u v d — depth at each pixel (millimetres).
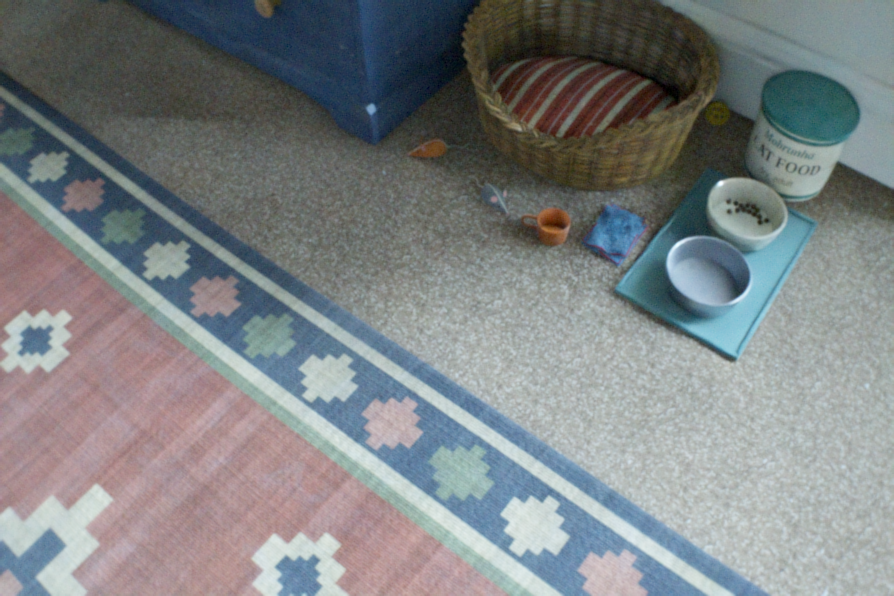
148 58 1504
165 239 1227
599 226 1219
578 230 1233
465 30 1412
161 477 996
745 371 1083
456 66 1434
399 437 1027
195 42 1529
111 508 970
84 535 949
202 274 1185
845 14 1156
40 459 1009
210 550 940
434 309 1150
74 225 1247
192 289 1169
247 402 1060
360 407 1054
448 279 1181
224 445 1023
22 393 1067
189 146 1355
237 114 1400
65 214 1262
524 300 1157
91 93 1448
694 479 992
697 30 1269
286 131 1372
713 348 1105
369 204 1269
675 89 1427
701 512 967
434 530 954
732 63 1326
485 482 990
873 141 1249
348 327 1127
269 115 1397
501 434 1028
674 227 1231
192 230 1237
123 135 1376
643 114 1285
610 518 960
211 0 1373
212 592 910
